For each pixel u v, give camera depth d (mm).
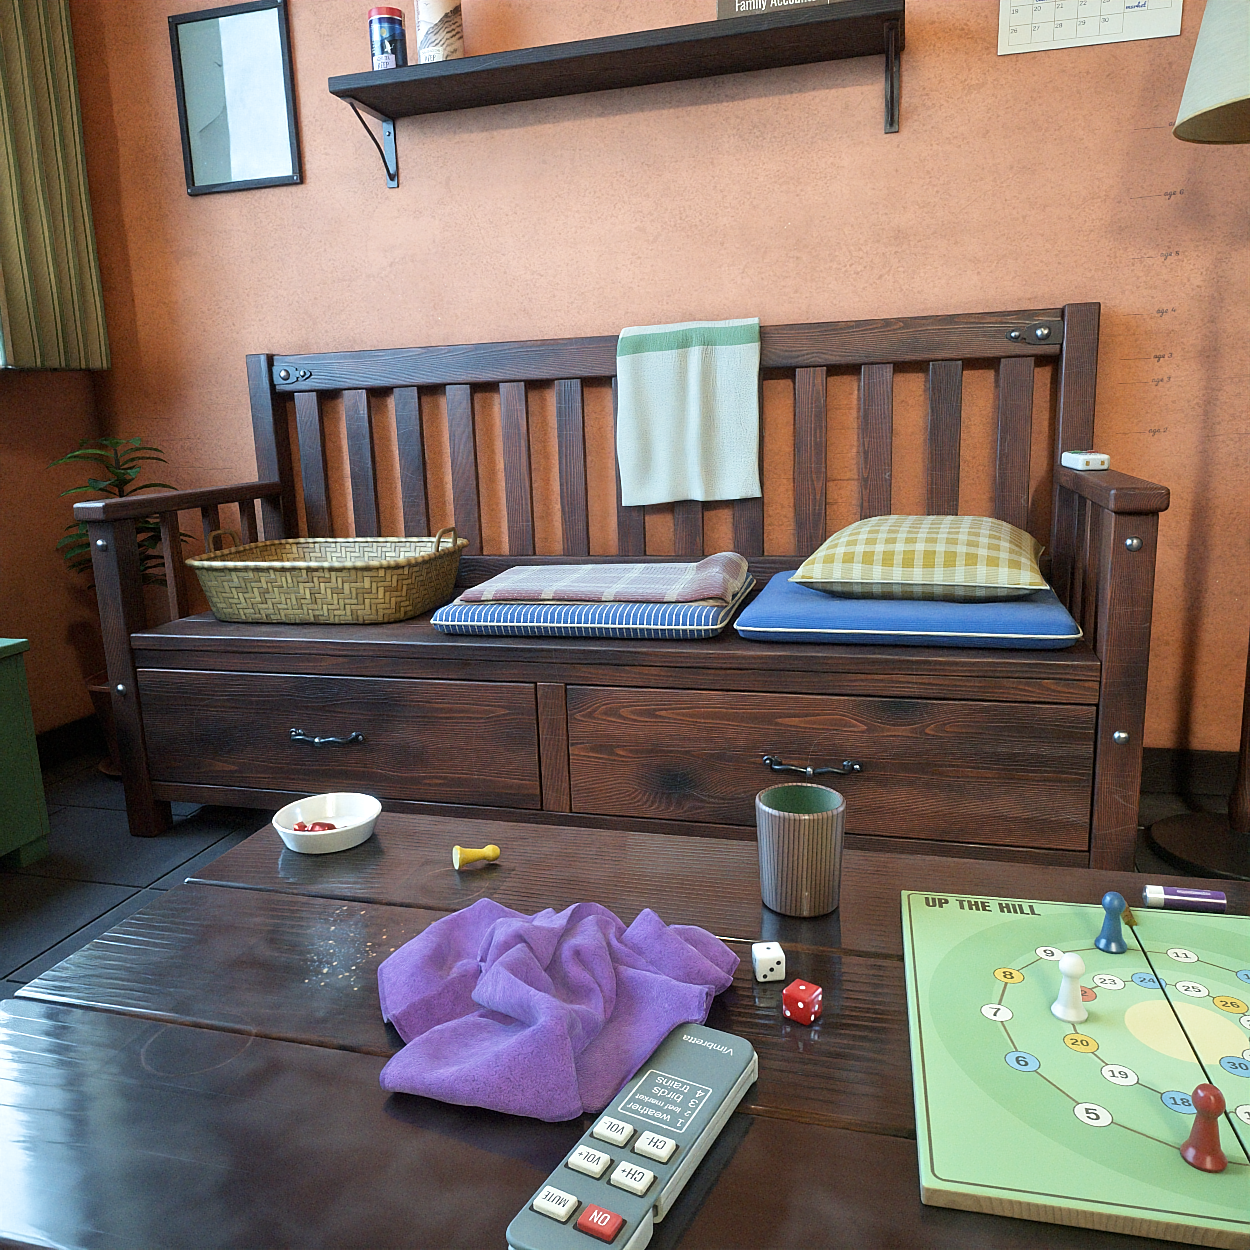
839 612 1605
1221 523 1911
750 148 2010
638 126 2061
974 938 657
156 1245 448
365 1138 510
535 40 2084
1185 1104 496
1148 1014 569
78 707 2522
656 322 2129
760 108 1990
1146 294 1870
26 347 2151
